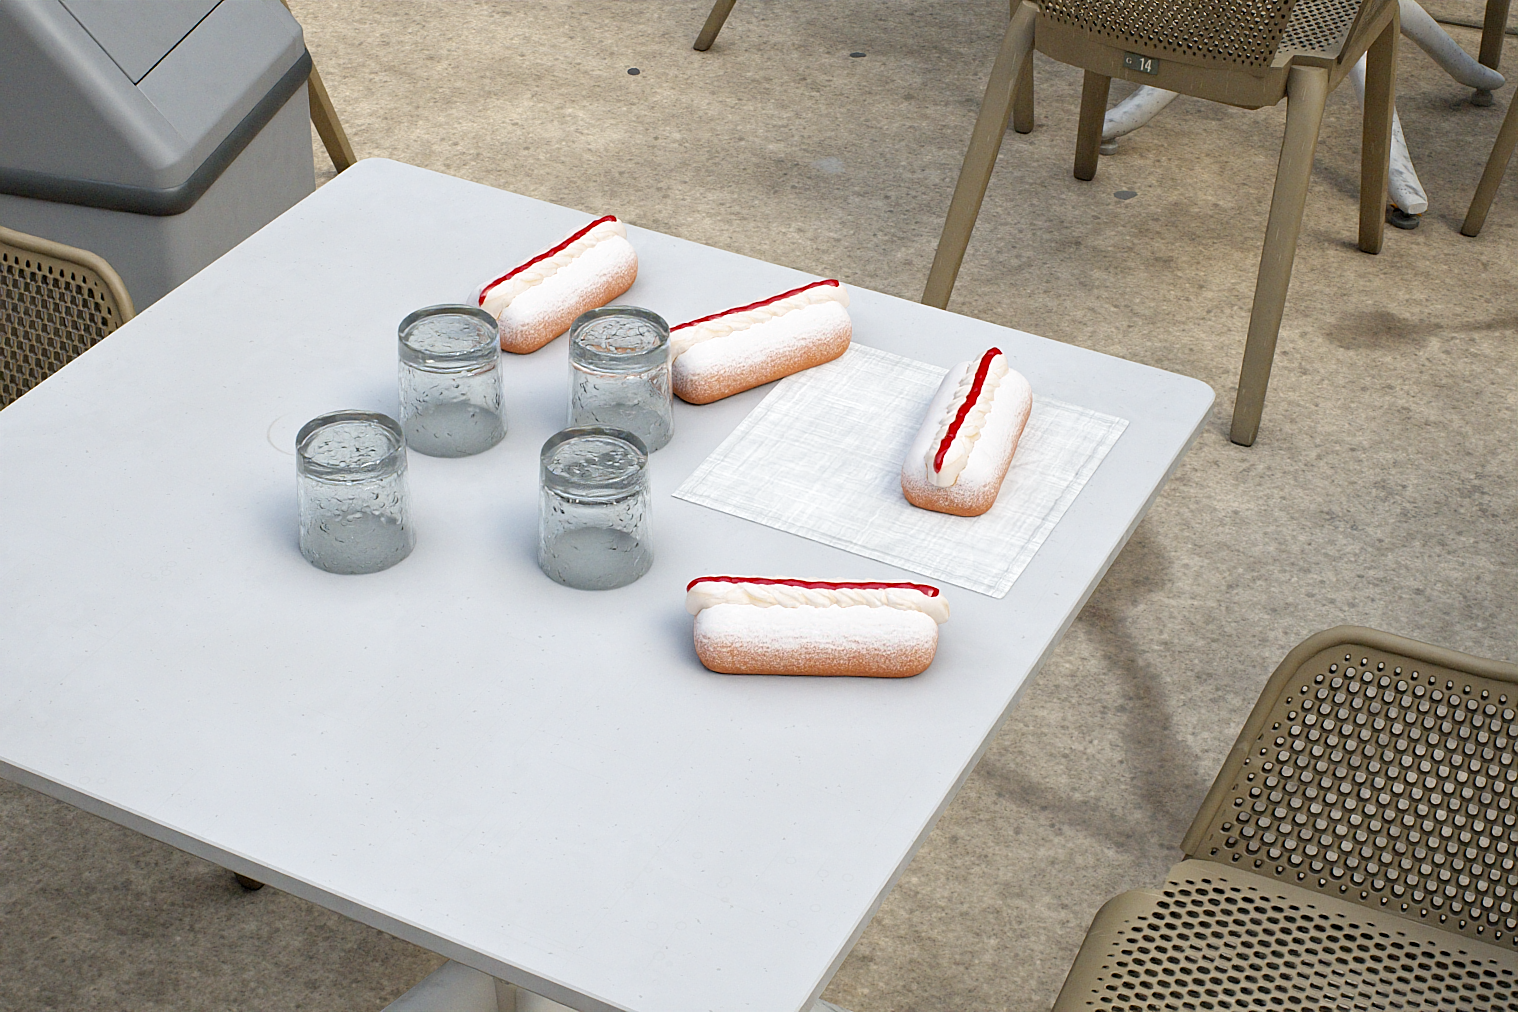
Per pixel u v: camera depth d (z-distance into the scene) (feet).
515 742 5.239
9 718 5.261
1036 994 8.024
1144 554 10.011
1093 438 6.239
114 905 8.246
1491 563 10.022
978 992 8.025
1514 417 10.917
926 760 5.226
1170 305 11.635
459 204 7.161
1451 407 10.971
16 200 8.134
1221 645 9.539
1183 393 6.429
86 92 7.844
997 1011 7.959
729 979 4.698
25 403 6.252
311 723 5.273
